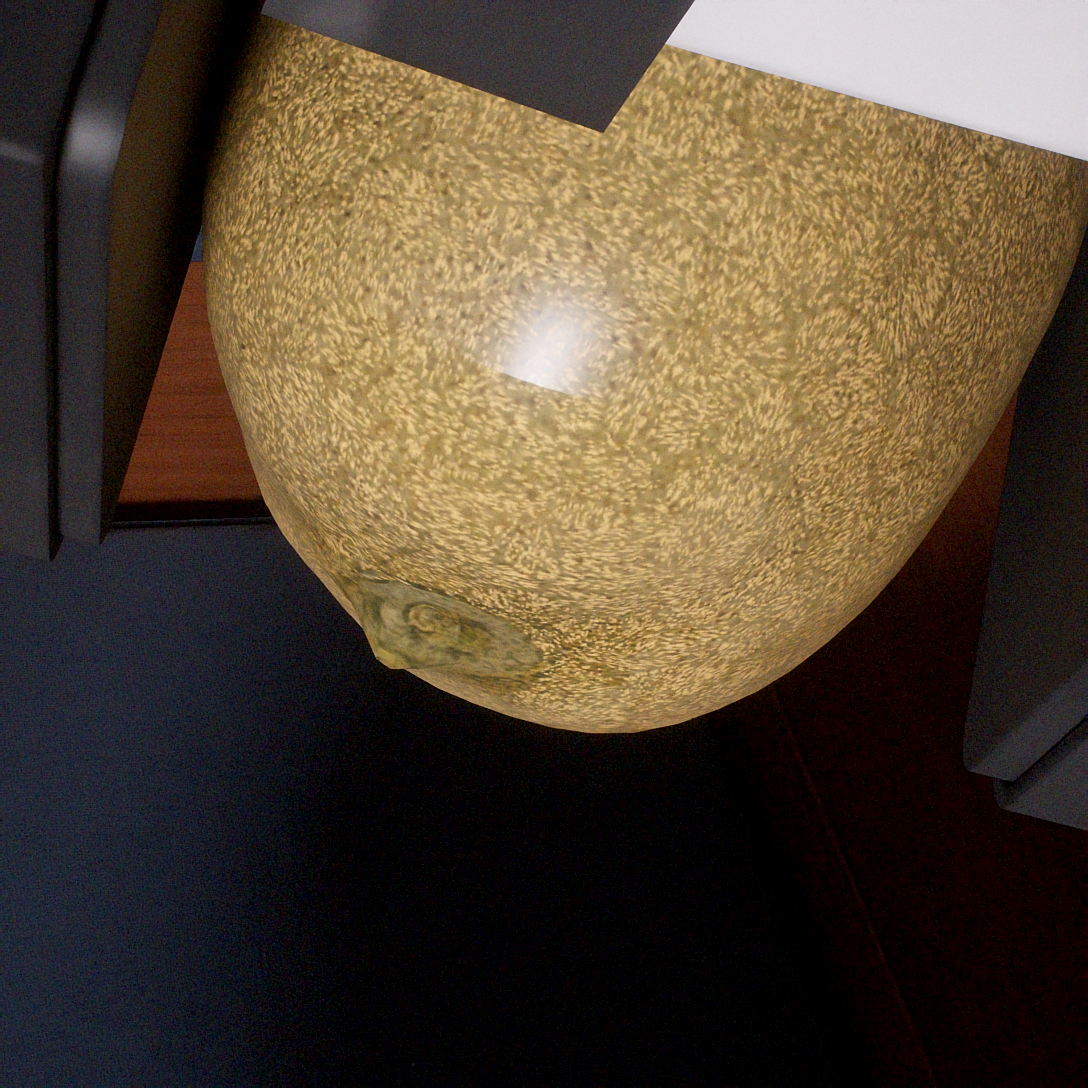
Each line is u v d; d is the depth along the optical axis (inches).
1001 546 5.21
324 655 37.25
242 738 35.68
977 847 31.83
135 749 35.15
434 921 34.26
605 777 36.86
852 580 4.81
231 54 4.95
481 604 4.66
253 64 4.62
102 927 32.98
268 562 38.47
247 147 4.55
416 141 4.26
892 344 4.44
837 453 4.46
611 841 36.02
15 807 34.01
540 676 4.90
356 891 34.31
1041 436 5.12
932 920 32.99
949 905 32.56
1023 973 30.89
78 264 3.91
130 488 39.75
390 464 4.37
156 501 40.07
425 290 4.24
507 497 4.33
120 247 3.99
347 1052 32.48
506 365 4.22
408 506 4.41
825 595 4.79
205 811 34.66
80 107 3.66
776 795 37.32
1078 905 29.67
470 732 36.79
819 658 35.84
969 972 32.13
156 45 3.78
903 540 4.87
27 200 3.66
